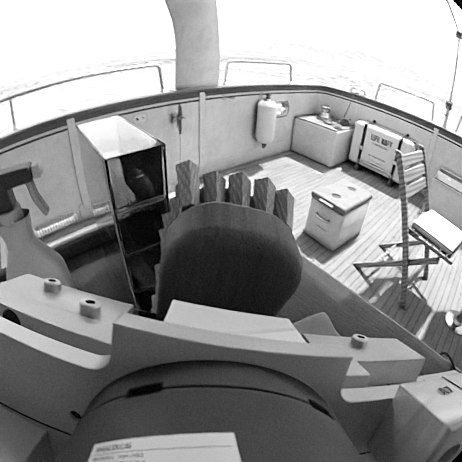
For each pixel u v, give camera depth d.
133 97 1.914
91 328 0.058
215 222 0.090
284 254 0.091
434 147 2.462
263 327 0.057
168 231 0.100
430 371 0.309
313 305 0.429
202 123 2.432
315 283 0.468
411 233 1.384
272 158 3.230
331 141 2.959
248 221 0.094
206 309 0.062
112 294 0.430
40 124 1.502
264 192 0.118
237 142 2.844
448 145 2.304
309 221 2.019
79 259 0.490
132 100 1.884
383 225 2.227
